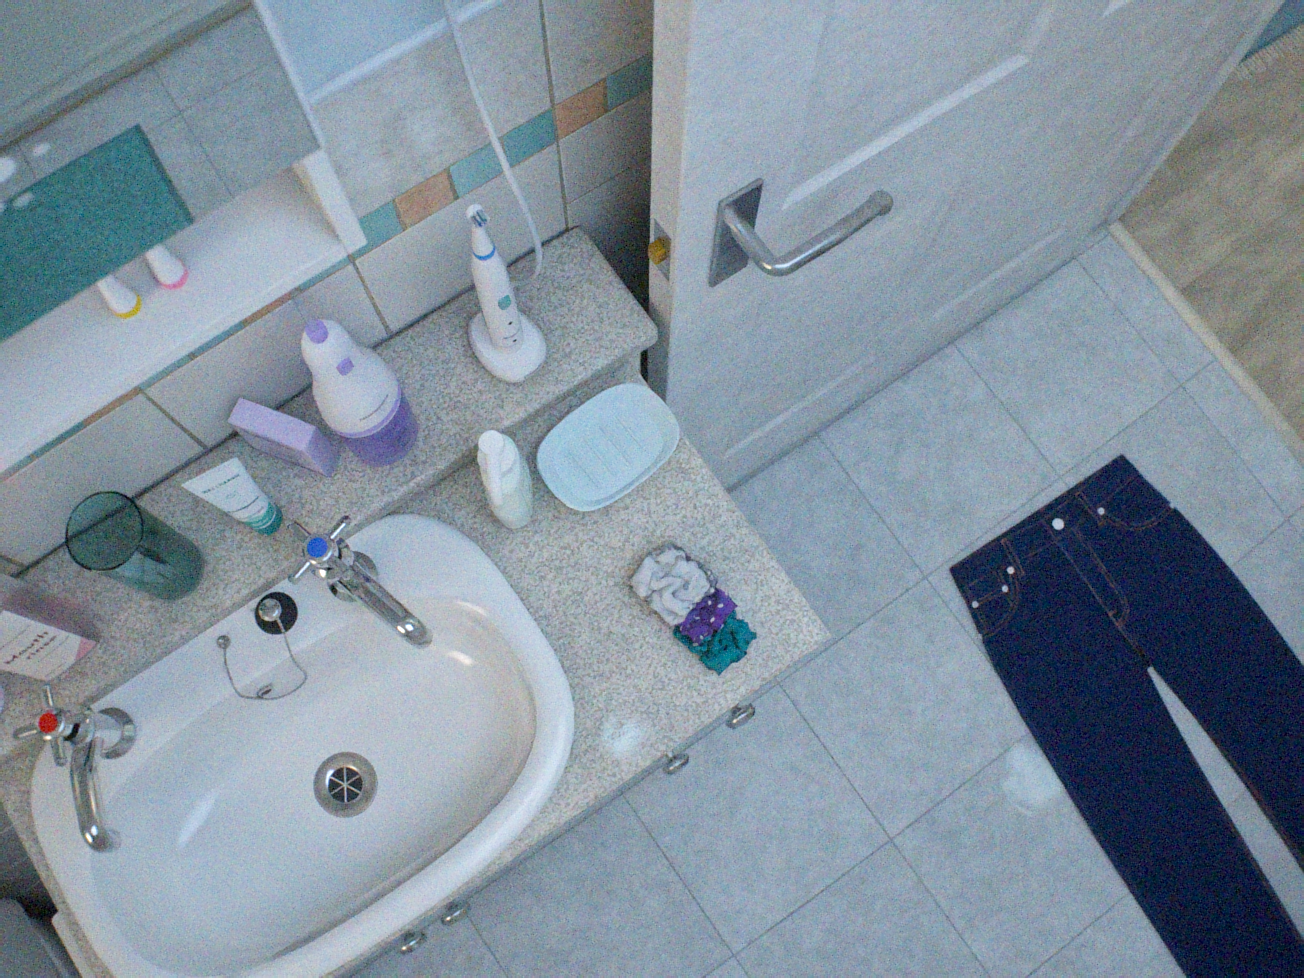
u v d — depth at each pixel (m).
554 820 0.981
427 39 0.745
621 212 1.144
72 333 0.640
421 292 1.034
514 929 1.714
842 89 0.860
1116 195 1.946
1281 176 2.123
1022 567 1.880
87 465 0.925
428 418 1.043
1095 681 1.826
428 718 1.129
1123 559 1.887
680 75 0.712
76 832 0.957
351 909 0.984
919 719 1.816
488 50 0.797
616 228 1.168
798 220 1.038
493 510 1.001
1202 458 1.951
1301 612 1.872
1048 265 1.987
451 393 1.051
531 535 1.054
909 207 1.221
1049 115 1.254
